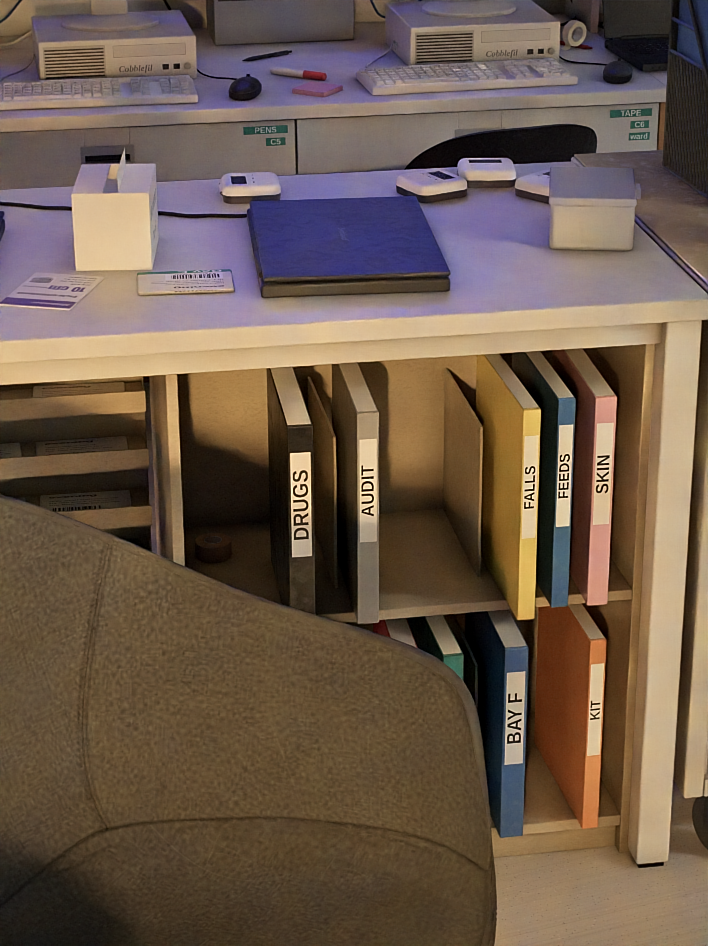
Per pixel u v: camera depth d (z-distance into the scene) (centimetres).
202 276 290.0
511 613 339.6
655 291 284.7
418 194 324.4
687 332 284.2
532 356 301.9
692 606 301.8
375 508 287.9
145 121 422.5
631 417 298.5
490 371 299.3
